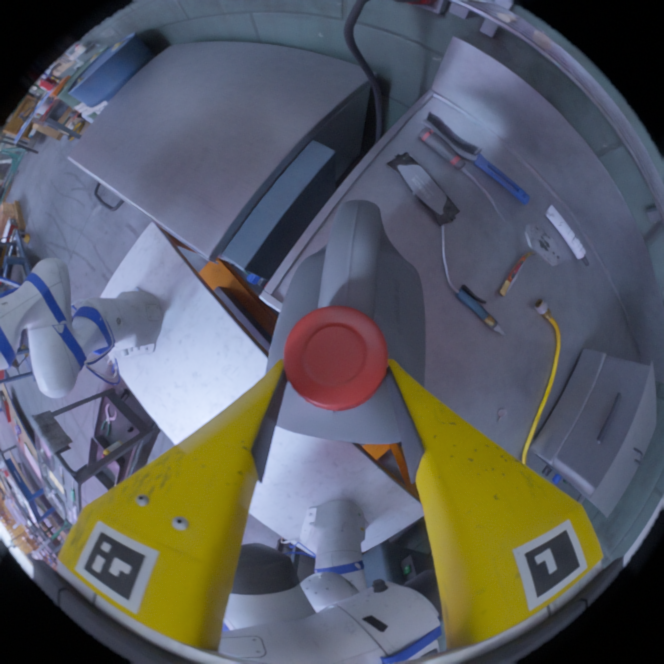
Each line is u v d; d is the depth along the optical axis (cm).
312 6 22.7
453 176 41.6
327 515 60.7
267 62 37.8
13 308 18.4
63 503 65.3
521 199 39.7
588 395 34.3
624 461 18.8
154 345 62.9
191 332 62.9
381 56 36.4
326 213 42.1
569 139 22.5
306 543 67.4
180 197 41.4
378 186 42.5
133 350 57.9
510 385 44.4
